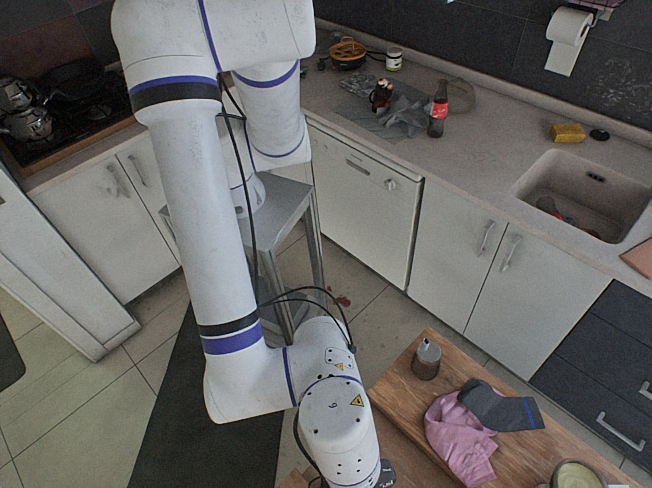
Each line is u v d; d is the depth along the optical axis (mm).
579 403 1501
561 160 1395
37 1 1646
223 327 608
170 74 539
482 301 1575
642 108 1313
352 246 2100
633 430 1371
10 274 1448
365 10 1900
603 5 1158
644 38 1203
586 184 1376
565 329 1333
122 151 1638
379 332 1965
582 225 1372
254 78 661
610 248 1095
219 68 596
